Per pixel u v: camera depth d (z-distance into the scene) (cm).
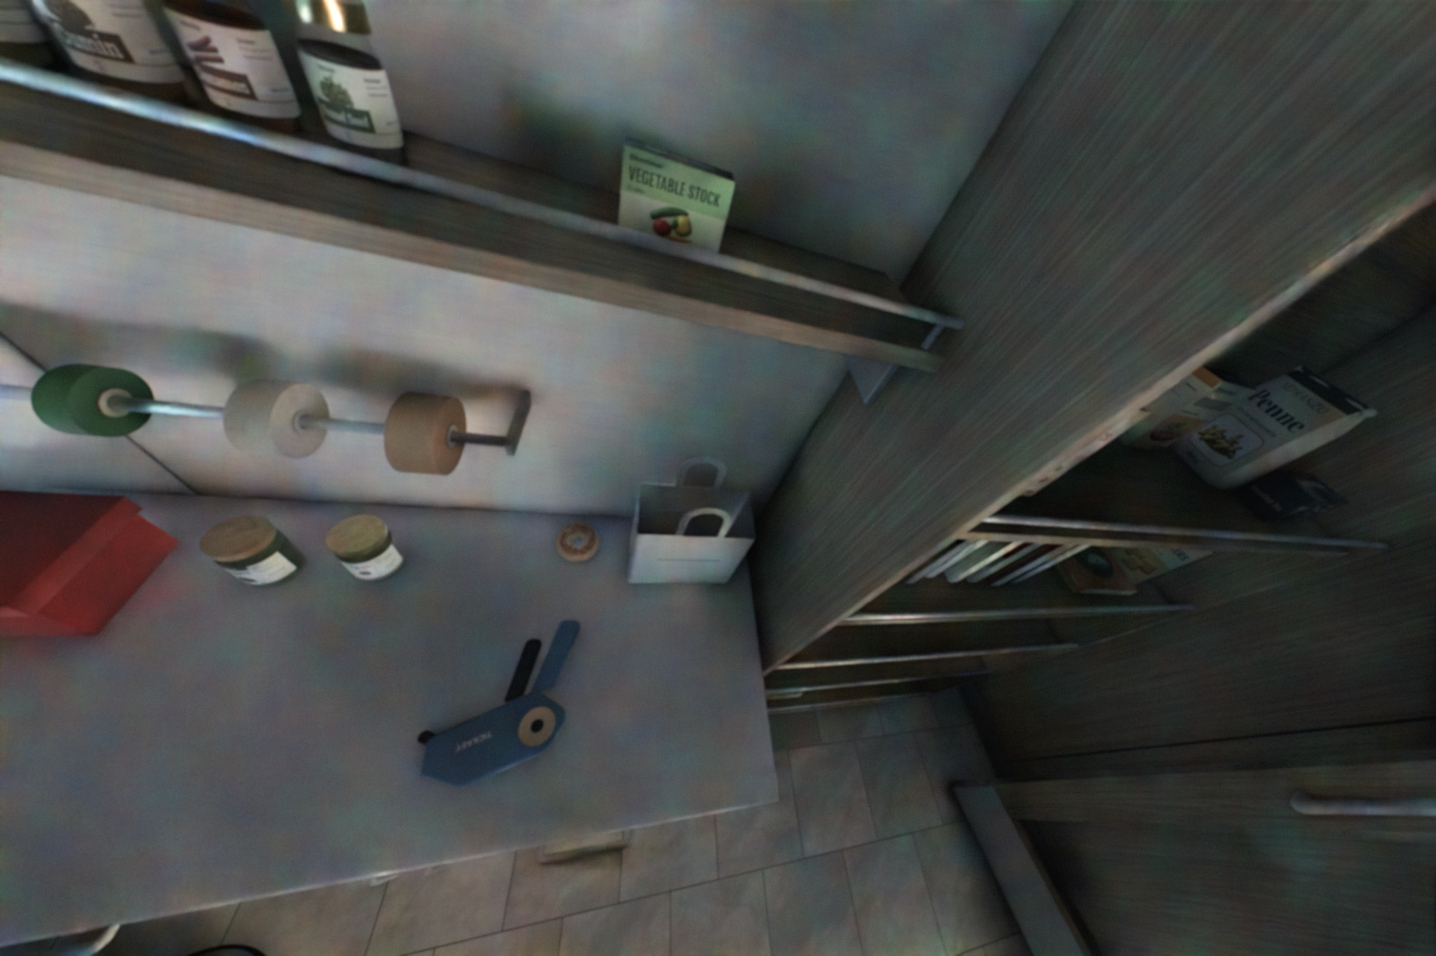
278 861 48.6
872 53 37.5
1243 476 73.4
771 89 38.6
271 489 72.2
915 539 48.0
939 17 36.2
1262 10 24.7
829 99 39.7
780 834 135.0
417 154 35.0
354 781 54.6
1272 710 102.3
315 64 26.4
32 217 39.1
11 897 42.2
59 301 44.9
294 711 57.1
